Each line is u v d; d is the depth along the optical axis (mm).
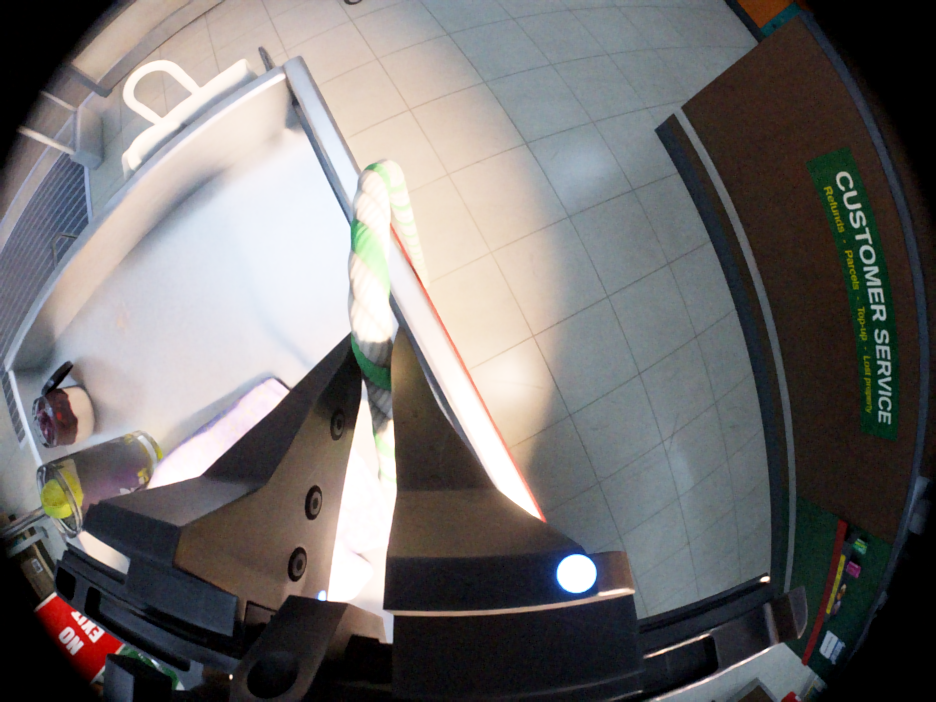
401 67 1032
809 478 972
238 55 969
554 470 1192
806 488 998
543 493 1198
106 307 294
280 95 241
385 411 105
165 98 957
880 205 384
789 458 1077
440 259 1108
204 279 302
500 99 1066
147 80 927
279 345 313
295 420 69
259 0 932
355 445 326
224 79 360
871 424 606
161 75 935
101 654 467
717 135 828
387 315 90
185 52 933
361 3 982
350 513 323
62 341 290
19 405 231
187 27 908
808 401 912
